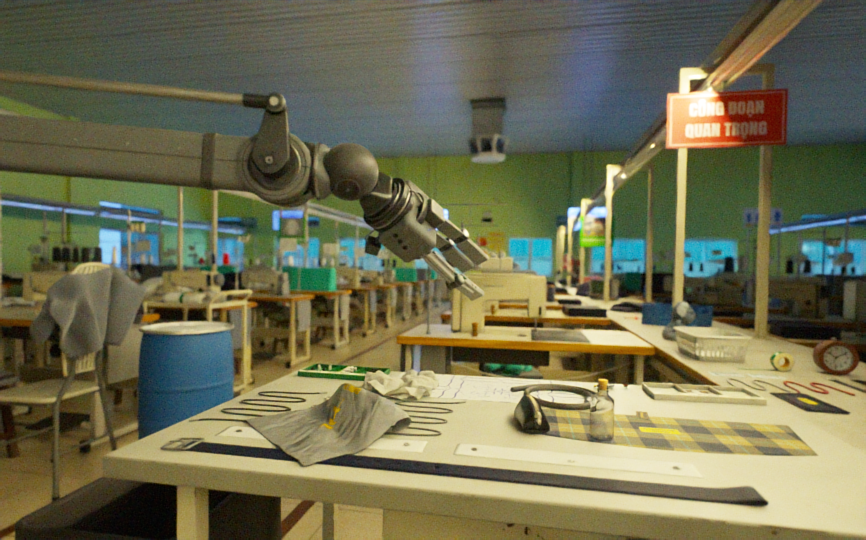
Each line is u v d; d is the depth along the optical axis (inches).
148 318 127.25
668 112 101.13
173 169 26.80
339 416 35.10
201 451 30.22
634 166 177.34
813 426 36.98
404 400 42.57
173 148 26.77
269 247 695.50
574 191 608.72
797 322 108.92
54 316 85.50
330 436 32.78
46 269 315.30
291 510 86.57
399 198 29.39
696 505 24.26
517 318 139.16
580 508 24.10
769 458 30.51
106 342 95.82
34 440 118.46
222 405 40.25
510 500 24.77
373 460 29.03
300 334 222.54
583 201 288.95
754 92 97.97
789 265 153.19
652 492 25.37
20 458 107.55
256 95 25.22
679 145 100.85
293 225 323.92
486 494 25.14
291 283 263.15
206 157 26.82
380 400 34.16
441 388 46.86
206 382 99.52
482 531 32.33
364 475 27.19
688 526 23.15
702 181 584.53
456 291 102.32
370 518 84.20
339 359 226.81
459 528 32.63
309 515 84.92
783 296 146.71
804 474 28.16
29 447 113.96
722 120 99.20
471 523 32.47
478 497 25.08
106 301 95.67
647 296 192.91
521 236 626.98
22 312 129.24
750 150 573.88
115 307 96.56
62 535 36.62
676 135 100.92
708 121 99.70
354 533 79.39
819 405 49.14
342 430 33.50
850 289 102.86
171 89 24.99
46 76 24.59
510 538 31.98
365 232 667.41
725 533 22.84
